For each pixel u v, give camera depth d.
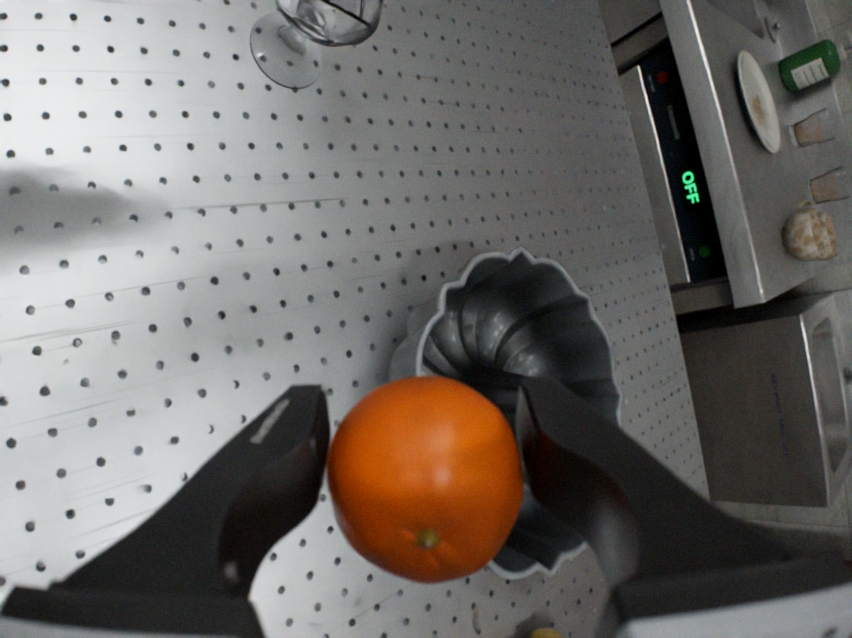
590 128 0.729
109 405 0.326
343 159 0.466
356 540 0.120
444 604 0.461
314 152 0.449
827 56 1.052
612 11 0.956
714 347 1.156
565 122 0.692
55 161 0.324
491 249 0.567
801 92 1.189
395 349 0.470
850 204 1.142
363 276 0.461
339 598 0.402
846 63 1.104
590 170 0.712
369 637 0.412
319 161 0.451
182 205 0.374
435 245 0.518
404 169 0.508
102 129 0.345
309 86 0.456
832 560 0.073
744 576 0.072
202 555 0.088
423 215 0.514
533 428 0.121
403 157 0.510
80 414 0.314
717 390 1.162
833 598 0.067
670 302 0.796
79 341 0.330
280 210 0.422
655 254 0.789
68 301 0.325
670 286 0.986
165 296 0.358
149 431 0.339
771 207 0.918
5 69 0.309
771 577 0.072
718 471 1.183
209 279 0.379
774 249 0.890
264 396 0.391
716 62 0.860
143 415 0.338
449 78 0.567
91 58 0.346
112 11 0.358
